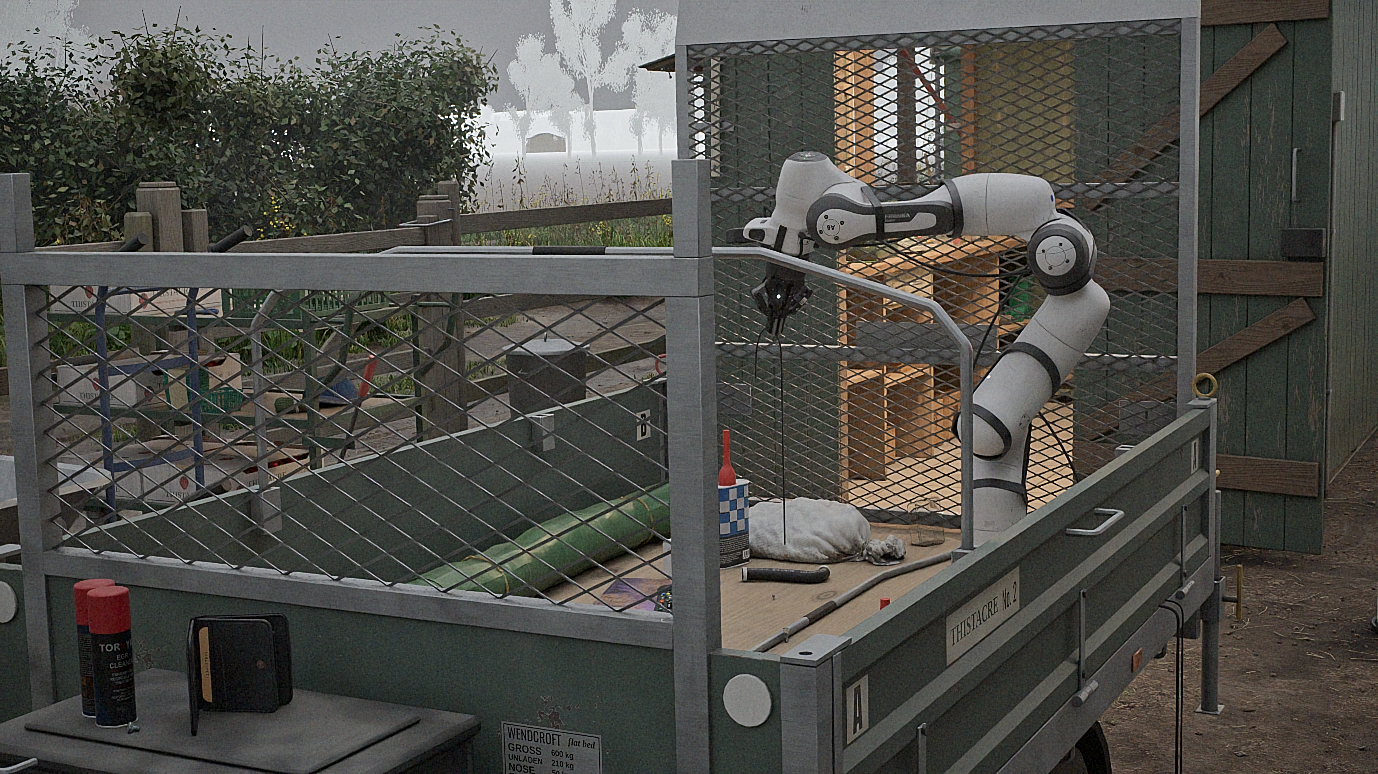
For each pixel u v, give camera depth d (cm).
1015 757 246.6
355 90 1875.1
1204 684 369.3
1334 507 667.8
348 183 1731.2
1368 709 433.4
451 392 768.4
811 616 316.4
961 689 225.0
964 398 233.0
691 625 190.0
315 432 513.9
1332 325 676.4
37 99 1474.2
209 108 1662.5
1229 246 586.6
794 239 328.3
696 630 189.8
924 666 216.4
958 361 384.2
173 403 549.1
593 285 190.2
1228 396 592.7
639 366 1152.5
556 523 352.0
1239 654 481.8
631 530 369.5
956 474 749.8
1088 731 301.2
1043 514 256.1
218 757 184.8
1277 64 569.7
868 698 200.5
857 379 710.3
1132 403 367.7
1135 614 305.1
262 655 198.1
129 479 554.7
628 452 398.9
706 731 190.7
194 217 625.1
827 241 317.7
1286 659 476.3
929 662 217.9
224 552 284.5
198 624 199.3
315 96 1784.8
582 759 199.2
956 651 226.6
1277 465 582.4
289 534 298.2
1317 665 470.2
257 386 287.6
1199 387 598.7
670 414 187.9
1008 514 322.2
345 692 213.7
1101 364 370.0
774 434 687.9
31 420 231.3
